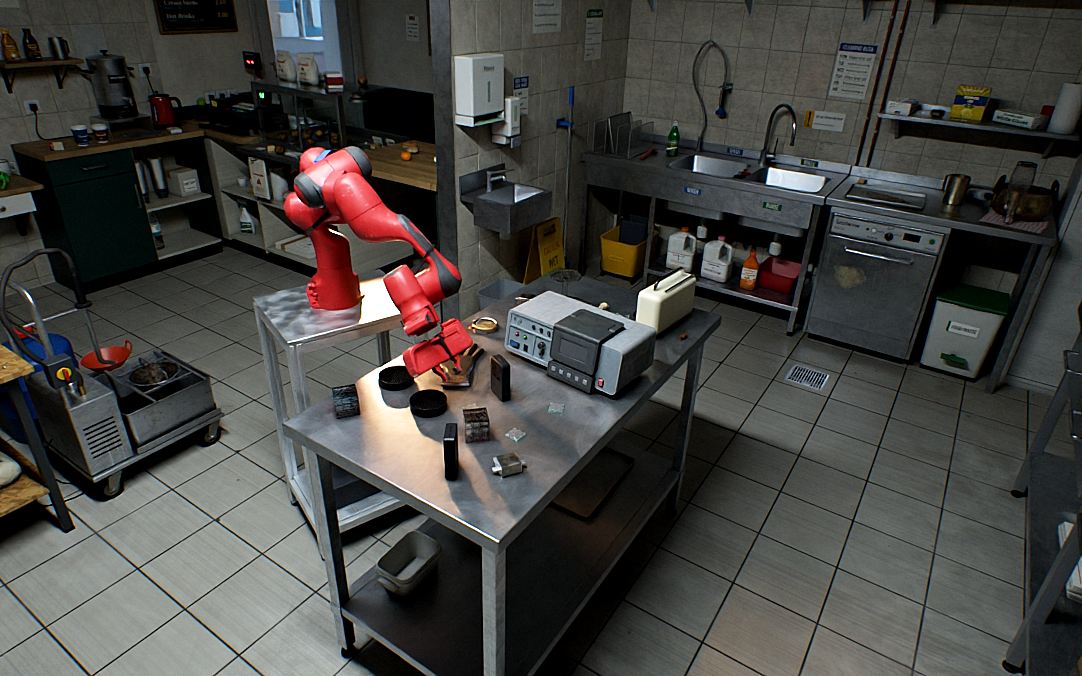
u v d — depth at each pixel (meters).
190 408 2.875
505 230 3.499
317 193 1.756
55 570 2.376
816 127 4.186
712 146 4.592
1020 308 3.385
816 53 4.043
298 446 3.038
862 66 3.924
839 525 2.693
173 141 4.882
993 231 3.310
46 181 4.006
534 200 3.600
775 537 2.625
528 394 1.847
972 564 2.529
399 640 1.896
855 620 2.288
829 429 3.282
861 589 2.408
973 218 3.434
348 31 5.938
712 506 2.769
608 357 1.806
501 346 2.084
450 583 2.080
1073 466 2.693
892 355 3.837
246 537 2.542
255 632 2.178
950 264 4.050
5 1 3.905
